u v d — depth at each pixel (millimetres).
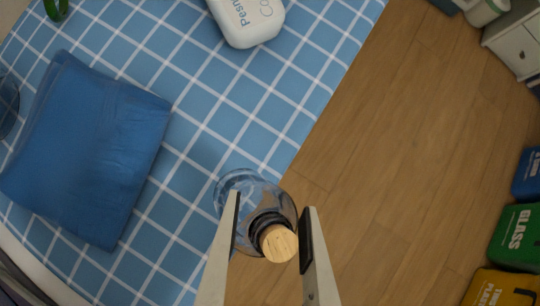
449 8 1411
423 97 1367
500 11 1272
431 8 1448
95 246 293
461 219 1321
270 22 312
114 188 295
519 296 955
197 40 348
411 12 1423
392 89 1348
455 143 1363
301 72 360
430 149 1339
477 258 1311
